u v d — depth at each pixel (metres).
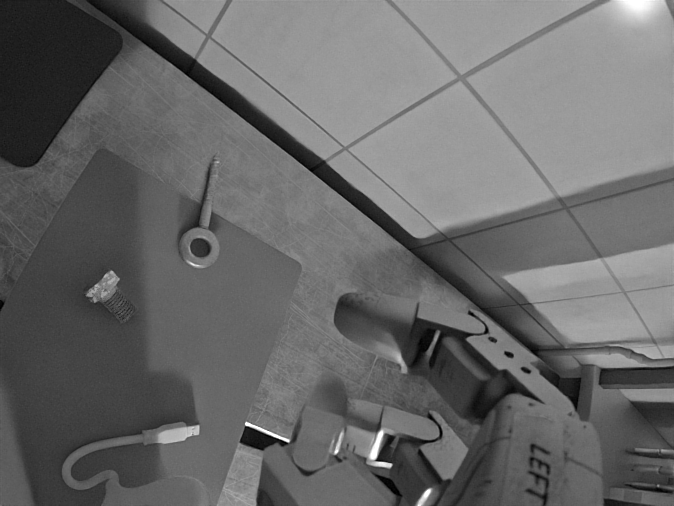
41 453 0.265
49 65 0.315
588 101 0.307
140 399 0.323
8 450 0.250
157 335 0.344
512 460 0.090
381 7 0.306
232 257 0.402
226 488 0.353
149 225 0.357
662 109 0.281
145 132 0.370
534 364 0.135
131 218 0.347
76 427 0.286
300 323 0.437
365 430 0.171
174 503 0.190
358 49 0.350
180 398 0.345
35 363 0.277
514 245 0.517
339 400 0.142
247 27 0.366
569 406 0.113
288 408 0.409
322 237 0.476
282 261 0.436
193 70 0.441
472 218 0.502
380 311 0.153
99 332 0.314
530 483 0.084
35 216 0.298
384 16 0.312
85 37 0.338
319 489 0.103
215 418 0.360
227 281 0.394
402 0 0.294
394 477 0.167
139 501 0.204
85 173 0.328
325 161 0.511
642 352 0.634
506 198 0.449
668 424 0.912
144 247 0.351
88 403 0.297
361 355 0.479
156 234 0.359
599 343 0.662
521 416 0.103
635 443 0.847
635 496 0.667
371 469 0.456
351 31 0.336
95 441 0.293
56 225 0.306
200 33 0.389
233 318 0.390
